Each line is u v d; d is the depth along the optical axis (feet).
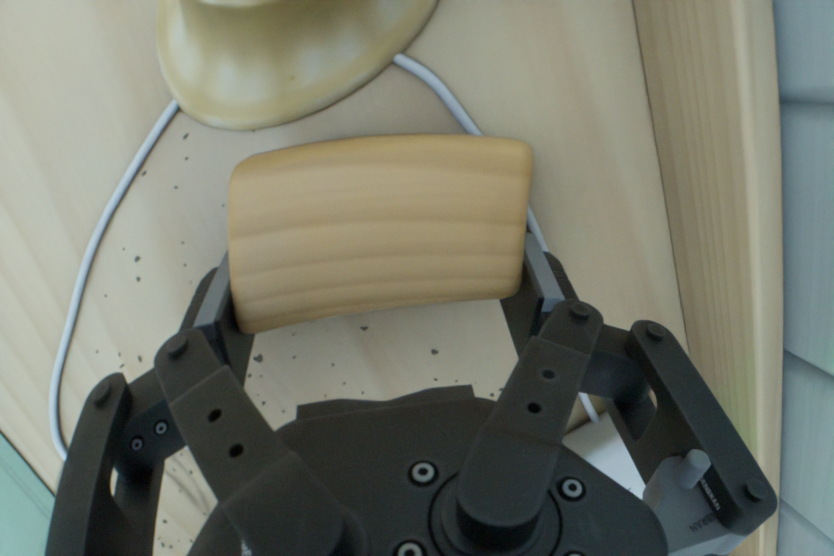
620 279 0.495
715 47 0.248
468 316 0.406
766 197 0.363
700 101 0.307
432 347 0.400
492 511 0.167
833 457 0.595
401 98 0.213
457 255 0.254
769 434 0.631
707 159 0.357
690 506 0.288
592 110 0.329
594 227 0.429
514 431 0.199
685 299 0.555
